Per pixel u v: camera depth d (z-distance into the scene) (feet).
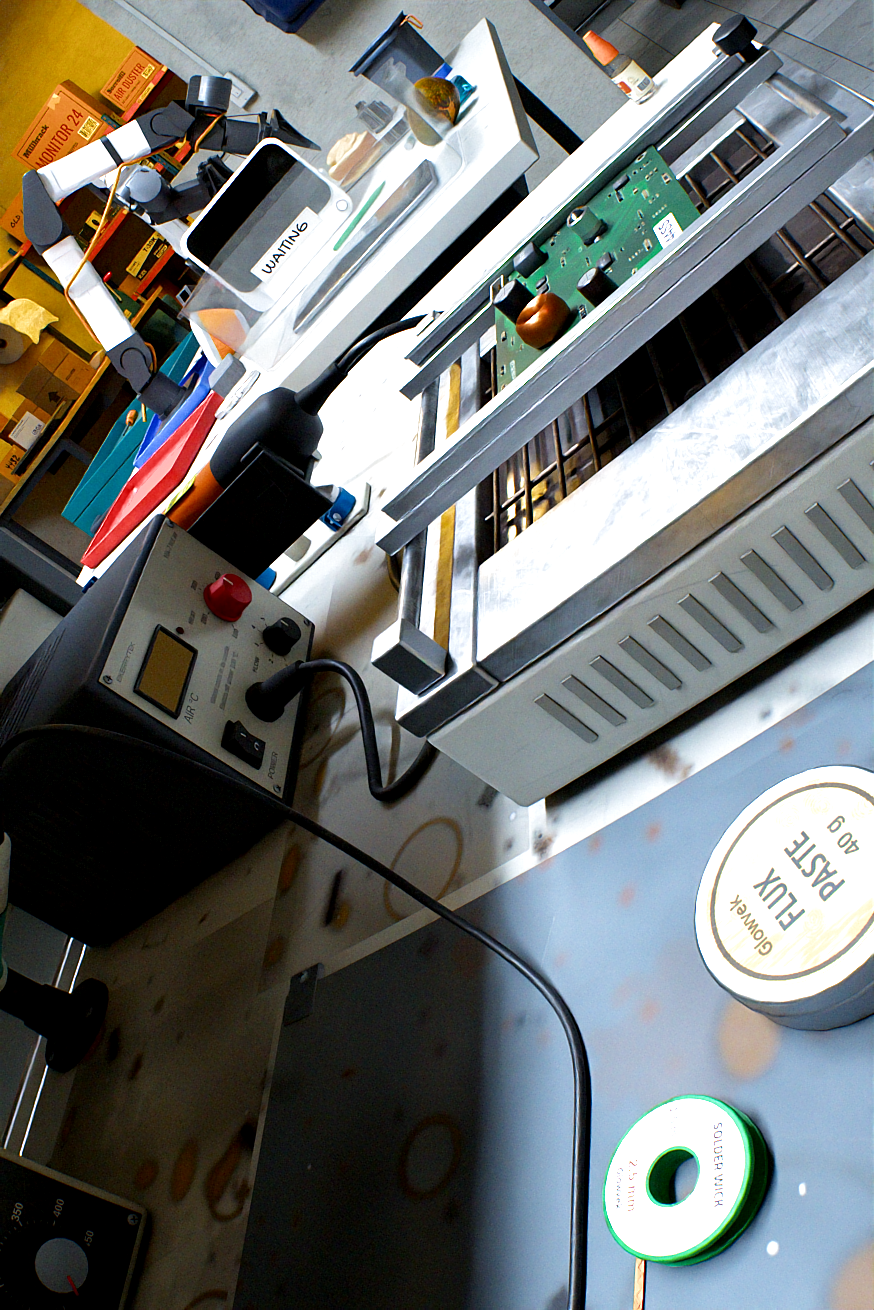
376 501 2.232
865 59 7.113
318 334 3.641
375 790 1.418
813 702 0.878
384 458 2.369
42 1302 1.013
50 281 20.504
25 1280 0.993
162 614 1.692
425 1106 0.966
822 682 0.892
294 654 1.879
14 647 2.287
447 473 1.079
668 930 0.862
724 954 0.712
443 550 1.196
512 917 1.049
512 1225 0.777
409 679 1.016
